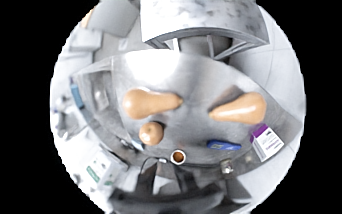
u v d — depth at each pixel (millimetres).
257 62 217
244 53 330
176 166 103
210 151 222
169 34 133
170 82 126
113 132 365
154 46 188
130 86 145
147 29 114
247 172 135
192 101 137
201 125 162
